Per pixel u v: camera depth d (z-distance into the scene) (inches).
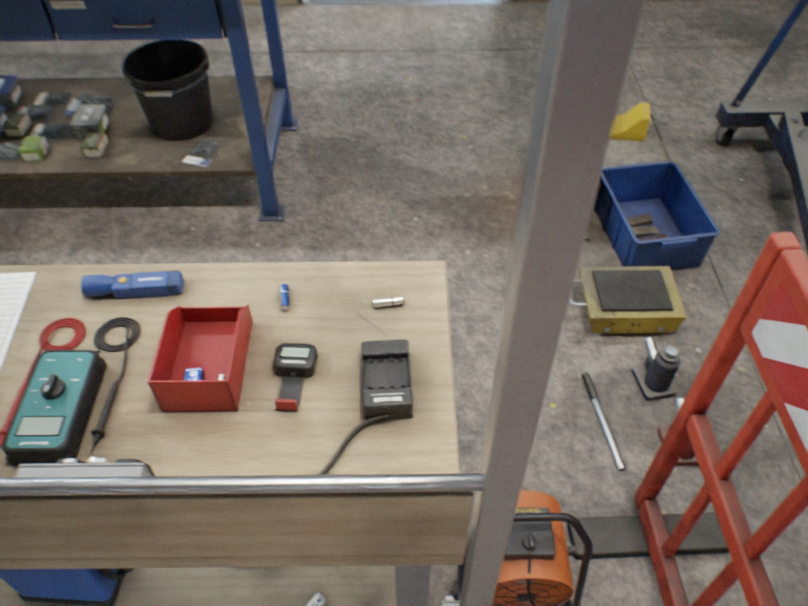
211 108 103.51
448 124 119.23
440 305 45.56
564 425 80.67
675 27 140.19
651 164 101.01
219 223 103.49
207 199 107.04
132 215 104.79
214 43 137.49
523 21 142.23
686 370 85.56
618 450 78.51
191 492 29.78
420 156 113.55
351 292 46.36
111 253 99.57
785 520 45.62
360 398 40.93
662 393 82.38
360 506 30.73
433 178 109.88
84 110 101.98
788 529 72.38
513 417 25.42
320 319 44.87
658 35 138.18
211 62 132.89
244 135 103.02
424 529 32.57
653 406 82.24
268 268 47.86
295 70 130.80
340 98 124.62
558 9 14.69
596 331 87.99
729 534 52.50
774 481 75.90
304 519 31.68
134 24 80.56
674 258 94.37
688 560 70.37
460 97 124.52
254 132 93.00
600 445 78.94
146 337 44.02
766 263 45.87
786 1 147.00
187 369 41.36
